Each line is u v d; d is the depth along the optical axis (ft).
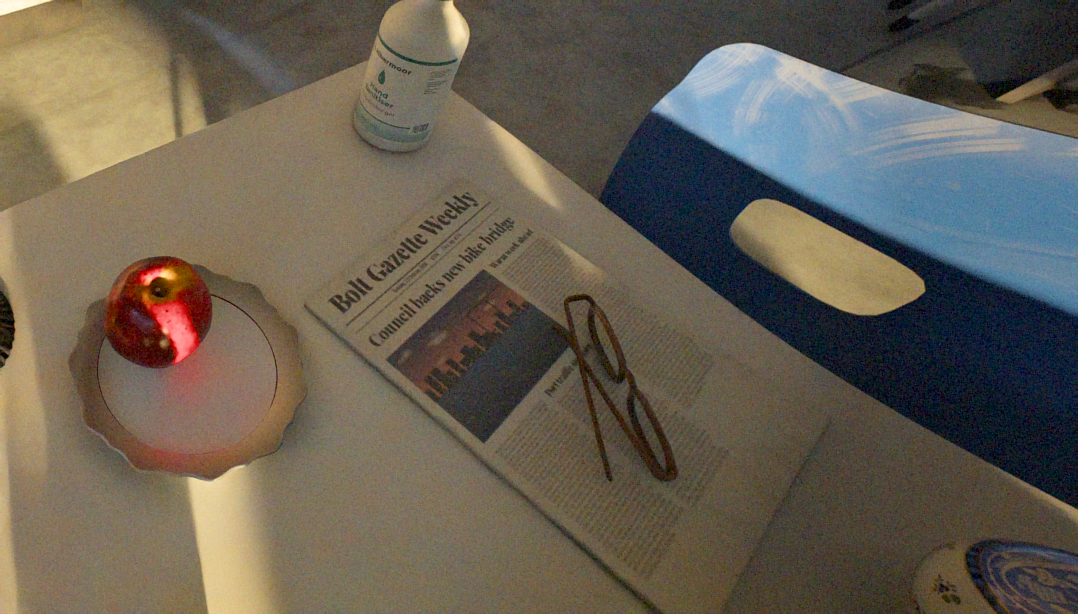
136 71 6.380
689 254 2.787
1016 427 2.333
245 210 2.157
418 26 2.069
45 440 1.677
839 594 1.554
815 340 2.557
